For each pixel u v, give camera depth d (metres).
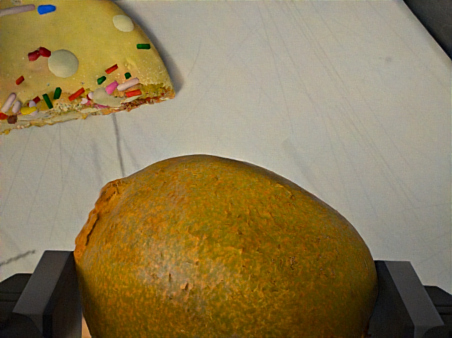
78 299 0.204
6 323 0.161
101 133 0.288
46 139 0.286
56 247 0.281
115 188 0.193
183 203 0.183
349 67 0.295
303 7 0.298
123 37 0.279
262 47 0.295
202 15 0.296
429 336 0.164
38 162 0.285
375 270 0.195
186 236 0.179
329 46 0.296
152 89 0.278
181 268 0.178
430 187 0.290
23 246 0.281
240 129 0.290
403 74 0.296
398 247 0.287
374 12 0.299
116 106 0.282
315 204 0.190
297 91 0.293
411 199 0.289
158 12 0.295
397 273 0.196
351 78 0.295
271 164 0.289
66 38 0.275
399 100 0.294
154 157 0.287
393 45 0.297
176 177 0.187
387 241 0.287
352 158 0.290
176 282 0.178
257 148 0.289
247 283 0.178
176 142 0.288
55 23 0.276
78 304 0.204
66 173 0.285
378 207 0.288
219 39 0.295
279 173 0.288
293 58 0.295
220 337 0.178
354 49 0.296
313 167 0.289
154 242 0.180
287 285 0.179
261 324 0.178
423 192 0.290
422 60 0.297
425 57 0.297
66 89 0.272
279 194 0.188
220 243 0.179
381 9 0.299
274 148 0.290
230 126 0.290
